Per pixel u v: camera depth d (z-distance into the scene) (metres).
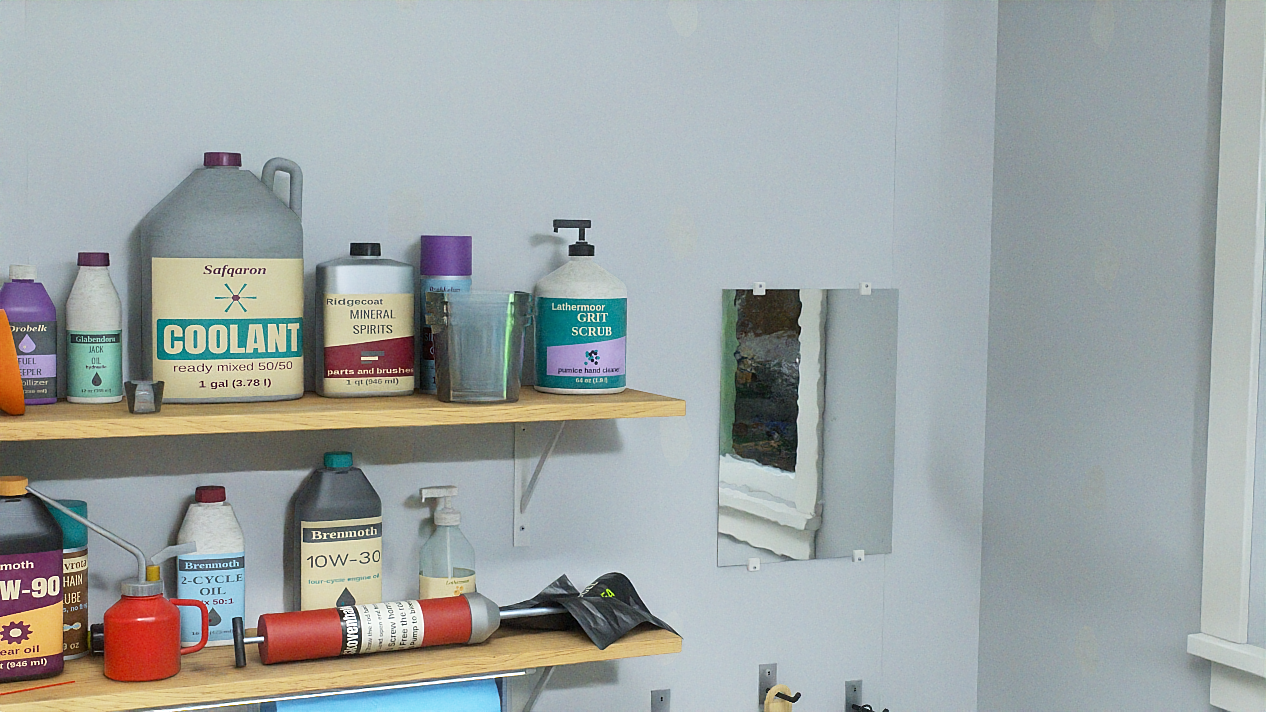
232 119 2.090
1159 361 2.272
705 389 2.403
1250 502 2.123
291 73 2.117
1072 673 2.444
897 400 2.543
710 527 2.423
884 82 2.493
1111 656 2.368
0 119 1.975
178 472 2.093
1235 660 2.112
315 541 2.088
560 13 2.265
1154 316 2.279
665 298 2.365
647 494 2.375
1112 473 2.360
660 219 2.352
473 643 2.064
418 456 2.226
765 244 2.427
